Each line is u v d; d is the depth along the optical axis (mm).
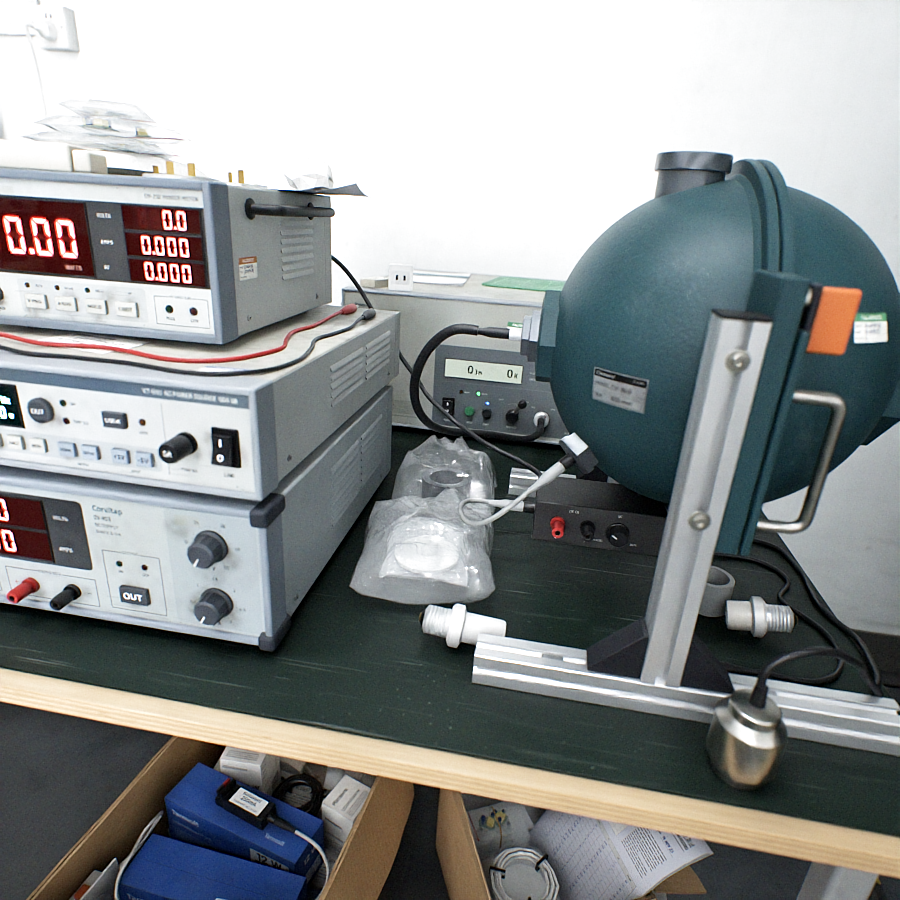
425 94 1364
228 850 921
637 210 524
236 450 456
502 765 437
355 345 650
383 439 822
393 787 1000
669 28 1244
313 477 571
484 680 504
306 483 554
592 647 502
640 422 482
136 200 499
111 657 510
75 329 545
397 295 983
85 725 1343
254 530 481
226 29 1385
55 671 491
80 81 1481
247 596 507
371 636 555
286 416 497
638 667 477
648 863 870
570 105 1323
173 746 991
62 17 1402
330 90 1394
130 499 485
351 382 647
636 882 866
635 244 484
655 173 1342
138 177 487
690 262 448
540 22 1278
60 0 1423
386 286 1052
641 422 481
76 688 480
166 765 983
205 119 1464
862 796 427
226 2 1365
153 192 495
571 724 472
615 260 493
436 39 1322
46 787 1198
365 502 767
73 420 476
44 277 537
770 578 691
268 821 906
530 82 1321
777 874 1124
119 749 1290
